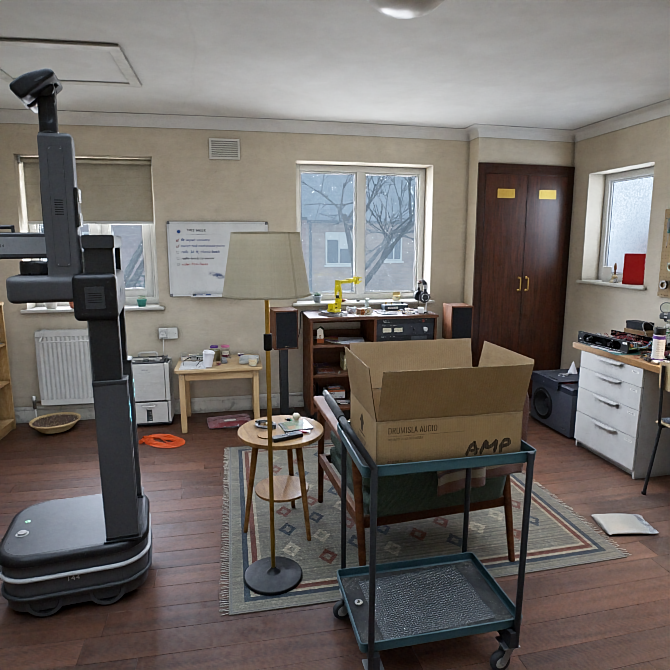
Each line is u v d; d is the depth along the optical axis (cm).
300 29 231.4
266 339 199.1
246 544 242.1
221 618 194.0
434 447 151.9
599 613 195.6
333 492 293.7
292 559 230.6
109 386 188.3
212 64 276.8
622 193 415.8
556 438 376.2
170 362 408.2
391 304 439.1
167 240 405.1
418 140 434.0
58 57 261.2
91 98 339.2
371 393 146.0
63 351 395.3
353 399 174.9
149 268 425.9
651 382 300.1
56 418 403.8
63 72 284.5
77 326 403.4
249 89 322.8
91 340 184.7
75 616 193.7
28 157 383.2
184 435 382.0
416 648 179.4
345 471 186.6
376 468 144.5
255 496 288.8
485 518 265.3
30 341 398.1
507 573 220.2
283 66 280.6
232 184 409.5
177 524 260.0
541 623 190.9
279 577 214.2
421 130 429.8
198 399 431.2
